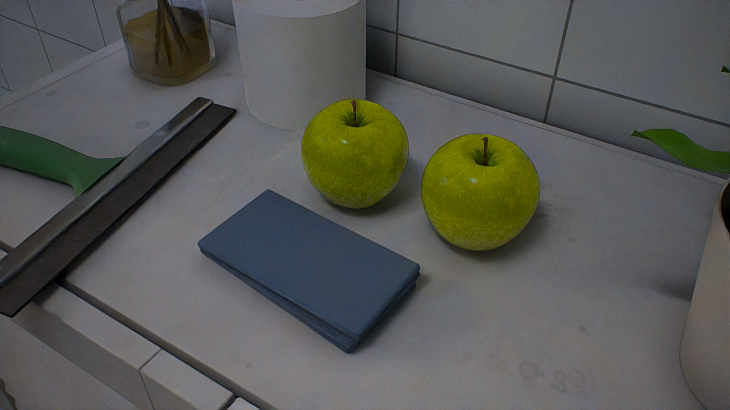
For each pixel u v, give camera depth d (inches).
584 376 13.89
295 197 18.47
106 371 15.48
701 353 12.78
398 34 23.00
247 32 19.55
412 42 22.86
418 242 17.06
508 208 14.87
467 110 22.06
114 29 32.36
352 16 19.44
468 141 15.81
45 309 15.41
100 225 17.08
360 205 17.31
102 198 17.85
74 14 33.56
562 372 13.96
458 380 13.80
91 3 32.20
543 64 20.57
